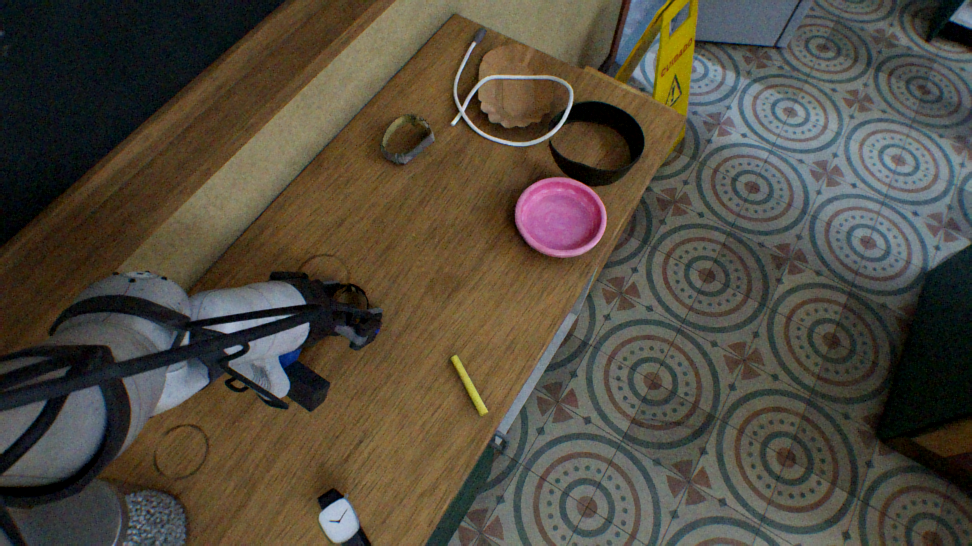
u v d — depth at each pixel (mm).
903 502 1474
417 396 687
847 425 1564
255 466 650
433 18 941
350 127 872
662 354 1655
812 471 1510
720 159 1971
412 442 663
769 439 1548
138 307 358
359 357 709
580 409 1584
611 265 1785
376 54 854
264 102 605
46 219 505
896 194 1909
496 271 763
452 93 904
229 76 604
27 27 424
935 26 2201
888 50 2216
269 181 786
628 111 888
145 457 654
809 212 1875
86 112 498
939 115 2068
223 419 674
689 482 1500
